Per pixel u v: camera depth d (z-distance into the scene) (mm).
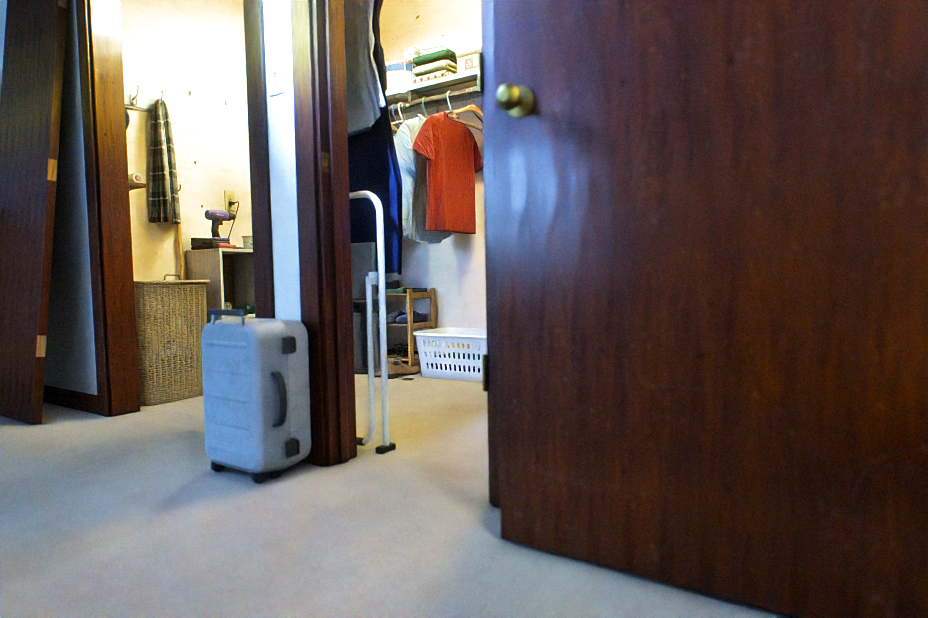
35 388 2457
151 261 3114
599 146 1113
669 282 1056
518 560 1212
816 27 912
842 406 922
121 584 1146
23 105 2656
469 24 3616
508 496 1269
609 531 1147
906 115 857
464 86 3498
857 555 923
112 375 2576
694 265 1031
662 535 1090
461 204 3442
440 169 3238
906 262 867
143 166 3071
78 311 2700
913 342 868
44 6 2583
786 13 933
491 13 1416
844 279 911
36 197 2533
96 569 1208
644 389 1093
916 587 883
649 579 1127
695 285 1032
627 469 1119
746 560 1012
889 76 866
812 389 943
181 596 1098
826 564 947
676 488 1071
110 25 2546
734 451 1013
